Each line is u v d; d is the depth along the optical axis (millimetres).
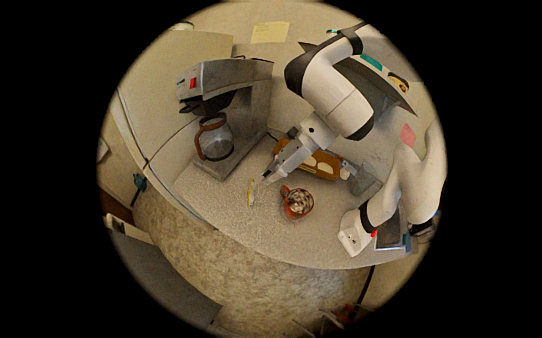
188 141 441
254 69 263
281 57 328
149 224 648
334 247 279
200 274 562
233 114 447
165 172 341
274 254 271
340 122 132
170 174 379
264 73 323
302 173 485
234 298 431
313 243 297
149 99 102
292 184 444
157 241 560
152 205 891
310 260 255
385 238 341
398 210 340
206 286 453
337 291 434
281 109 582
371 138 415
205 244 878
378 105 258
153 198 977
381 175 496
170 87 169
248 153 530
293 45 239
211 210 338
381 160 441
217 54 238
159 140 255
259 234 312
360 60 88
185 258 638
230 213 344
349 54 52
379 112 280
